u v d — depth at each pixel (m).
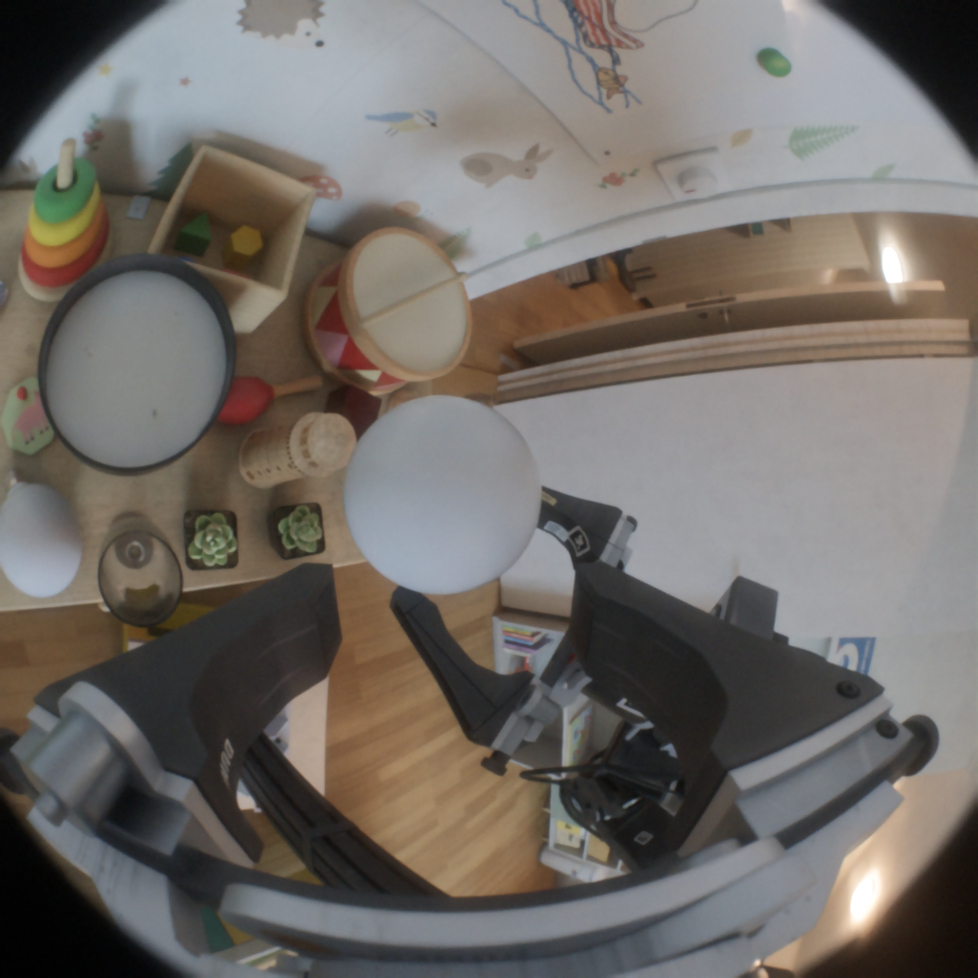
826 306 1.107
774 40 0.111
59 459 0.220
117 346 0.191
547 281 2.271
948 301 0.976
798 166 0.272
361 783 1.138
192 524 0.306
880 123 0.140
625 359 1.456
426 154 0.335
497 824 1.724
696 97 0.214
